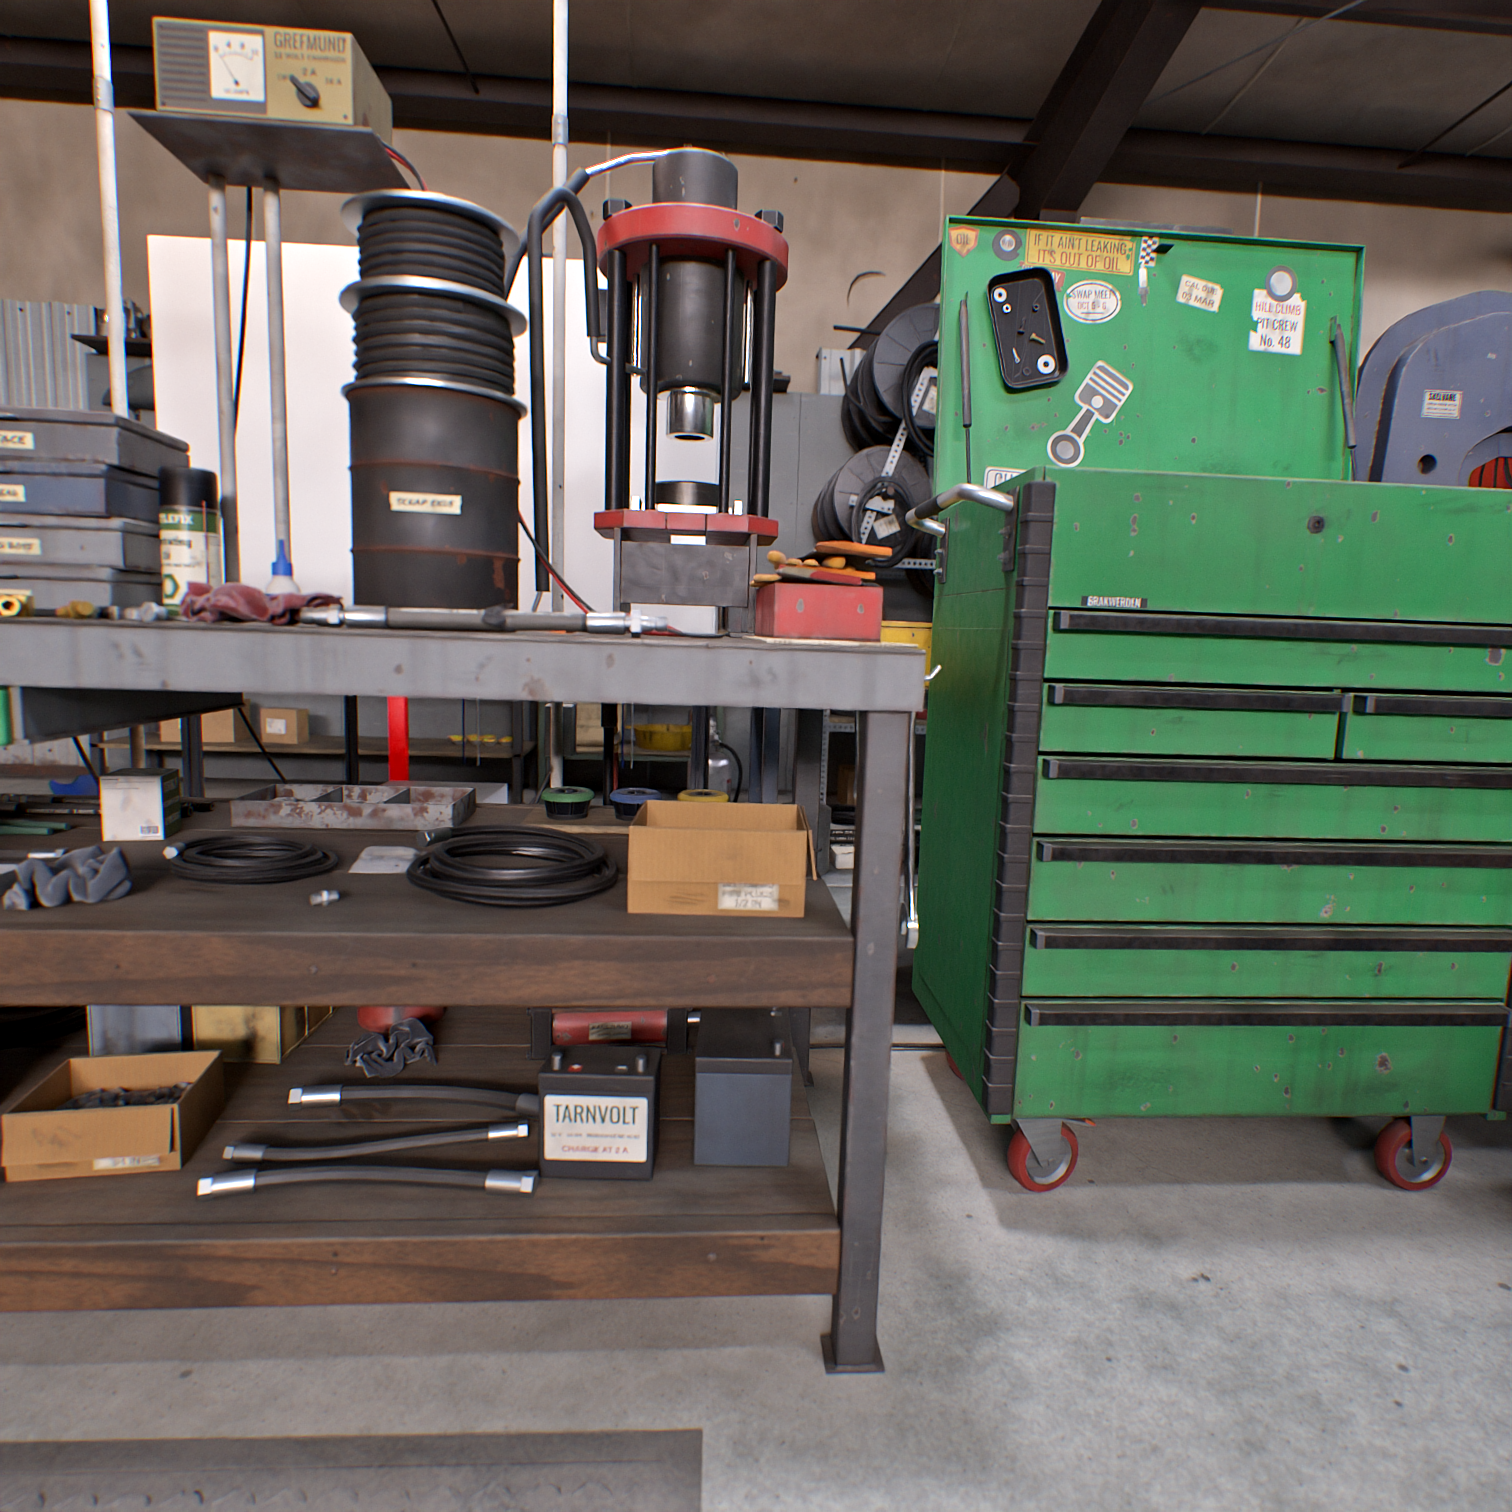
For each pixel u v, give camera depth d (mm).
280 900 1180
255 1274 1106
